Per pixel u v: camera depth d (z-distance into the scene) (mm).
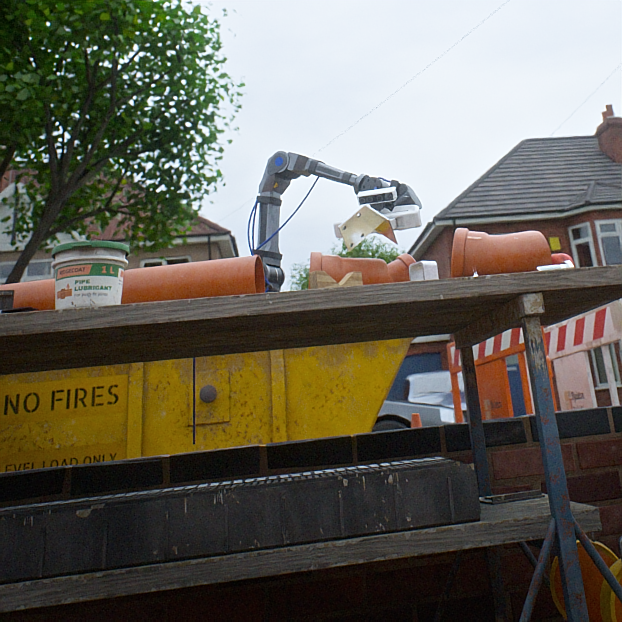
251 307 1421
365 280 1740
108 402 3545
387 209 1847
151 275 1723
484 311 1710
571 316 1990
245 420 3589
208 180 12535
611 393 4020
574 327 4501
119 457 3464
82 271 1466
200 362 3663
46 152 12739
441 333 2063
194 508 1379
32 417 3482
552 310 1825
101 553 1333
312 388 3681
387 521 1412
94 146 10855
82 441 3470
